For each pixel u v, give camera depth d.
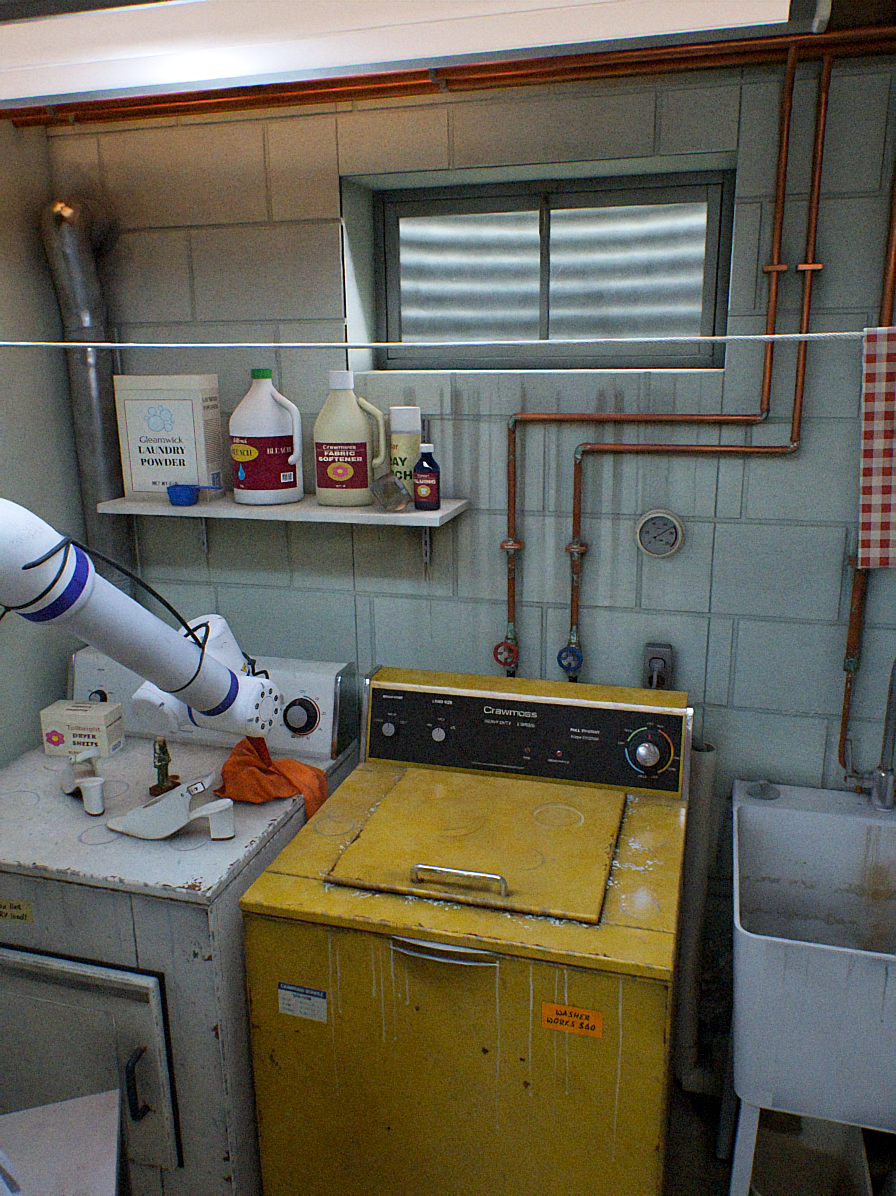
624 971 1.346
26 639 2.141
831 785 1.989
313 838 1.691
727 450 1.842
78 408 2.145
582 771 1.876
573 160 1.825
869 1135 2.163
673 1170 2.077
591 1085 1.414
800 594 1.909
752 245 1.774
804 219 1.740
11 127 2.005
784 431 1.841
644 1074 1.384
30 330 2.095
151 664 1.372
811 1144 1.914
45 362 2.147
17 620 2.110
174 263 2.103
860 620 1.855
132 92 1.084
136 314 2.160
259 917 1.509
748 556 1.919
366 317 2.153
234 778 1.854
